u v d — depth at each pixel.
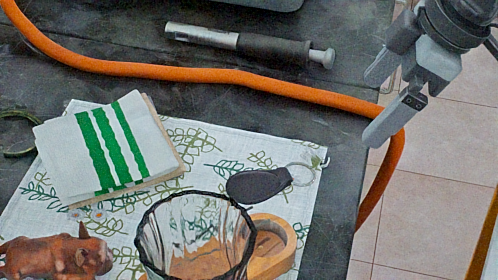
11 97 0.841
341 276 0.687
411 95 0.651
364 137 0.693
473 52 2.349
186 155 0.783
